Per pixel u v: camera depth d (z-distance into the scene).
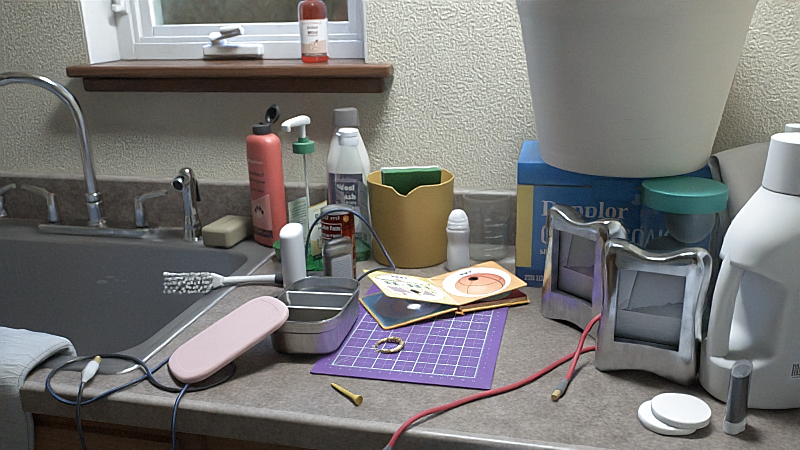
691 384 0.825
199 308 1.063
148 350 0.938
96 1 1.430
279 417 0.789
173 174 1.455
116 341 1.434
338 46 1.395
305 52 1.321
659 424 0.741
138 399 0.831
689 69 0.887
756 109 1.160
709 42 0.877
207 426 0.815
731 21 0.881
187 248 1.336
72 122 1.474
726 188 0.908
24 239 1.420
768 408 0.772
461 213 1.161
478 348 0.923
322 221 1.121
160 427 0.832
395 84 1.289
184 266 1.348
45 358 0.906
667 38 0.865
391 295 0.975
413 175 1.166
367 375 0.864
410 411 0.791
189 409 0.814
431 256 1.205
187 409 0.814
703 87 0.907
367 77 1.261
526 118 1.252
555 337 0.953
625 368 0.851
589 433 0.743
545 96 0.982
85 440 0.878
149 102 1.417
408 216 1.171
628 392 0.817
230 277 1.142
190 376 0.844
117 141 1.462
